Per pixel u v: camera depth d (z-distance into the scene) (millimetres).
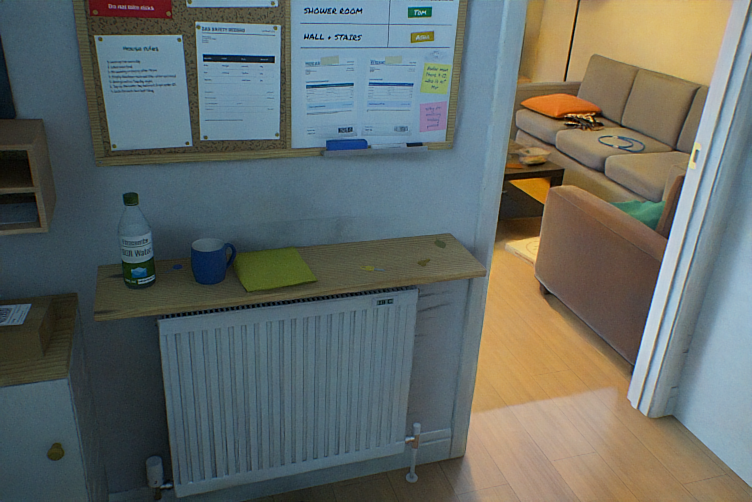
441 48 1713
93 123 1526
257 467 2005
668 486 2313
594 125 4750
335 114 1699
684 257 2367
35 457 1492
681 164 3690
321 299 1830
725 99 2141
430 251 1857
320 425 2011
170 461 2019
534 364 2914
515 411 2623
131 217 1519
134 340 1810
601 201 3056
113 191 1623
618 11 5378
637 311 2740
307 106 1668
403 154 1821
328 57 1631
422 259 1810
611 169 4210
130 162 1588
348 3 1593
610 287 2886
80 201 1609
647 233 2757
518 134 5274
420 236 1943
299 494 2191
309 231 1833
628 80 4841
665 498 2263
